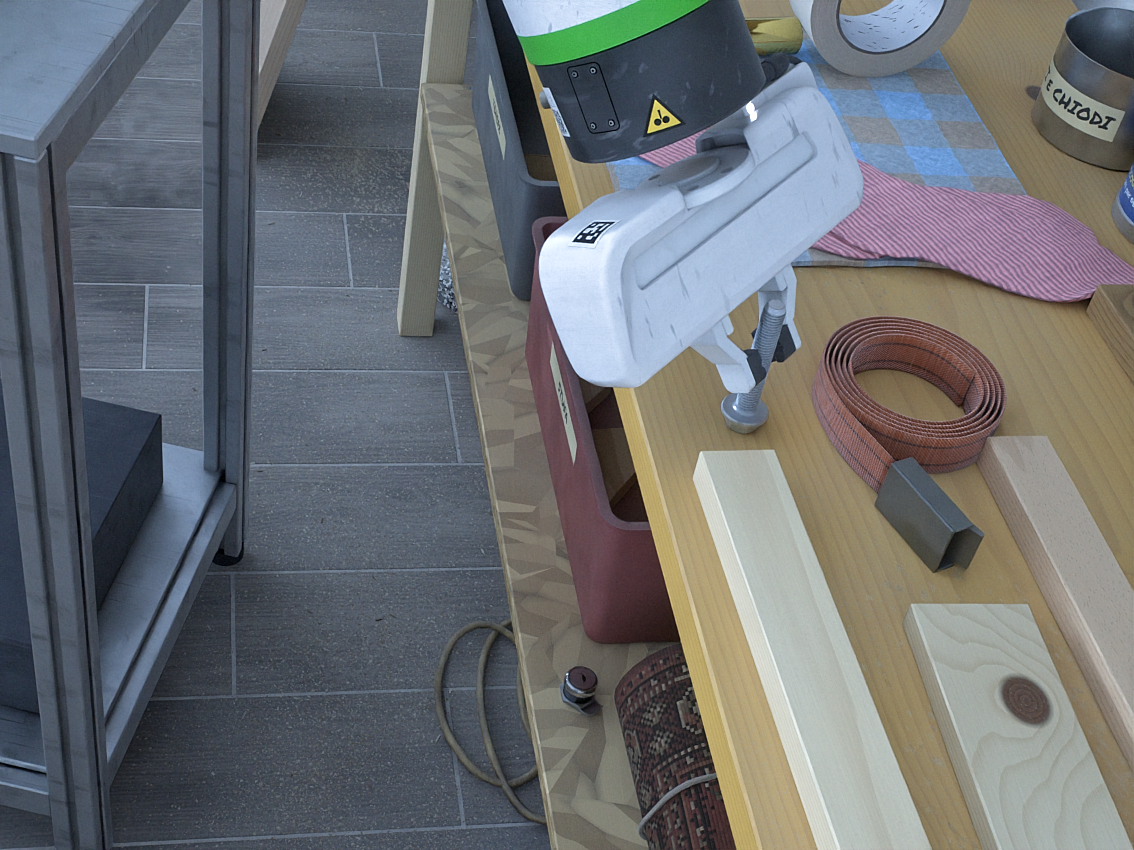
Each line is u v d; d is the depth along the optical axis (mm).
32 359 1104
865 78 1151
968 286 989
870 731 701
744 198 801
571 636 1320
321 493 1954
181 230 2290
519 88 1883
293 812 1627
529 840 1641
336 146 2498
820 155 832
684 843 1115
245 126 1452
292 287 2234
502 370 1549
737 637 756
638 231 741
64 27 1069
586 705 1256
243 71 1413
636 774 1189
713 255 785
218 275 1570
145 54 1144
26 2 1085
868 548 811
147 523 1681
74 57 1044
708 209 785
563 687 1262
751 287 804
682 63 728
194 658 1749
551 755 1231
